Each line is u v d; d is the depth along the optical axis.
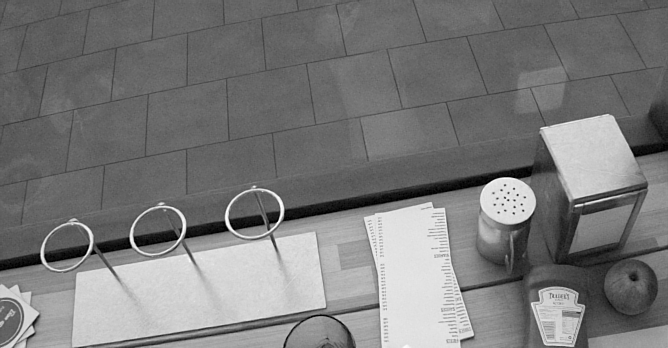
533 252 0.927
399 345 0.865
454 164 1.006
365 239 0.967
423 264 0.929
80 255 1.007
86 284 0.965
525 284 0.853
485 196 0.867
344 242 0.968
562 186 0.814
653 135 1.000
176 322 0.917
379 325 0.890
